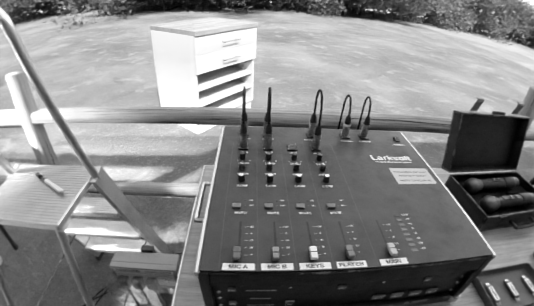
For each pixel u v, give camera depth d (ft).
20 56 1.429
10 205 2.038
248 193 1.776
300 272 1.326
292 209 1.674
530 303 1.541
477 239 1.486
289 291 1.489
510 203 2.288
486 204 2.277
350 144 2.350
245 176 1.919
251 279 1.332
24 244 4.485
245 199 1.728
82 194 2.309
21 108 3.470
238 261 1.348
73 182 2.369
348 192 1.826
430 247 1.445
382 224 1.592
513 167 2.821
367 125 2.370
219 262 1.336
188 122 3.796
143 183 4.519
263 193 1.783
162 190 4.516
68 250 2.038
